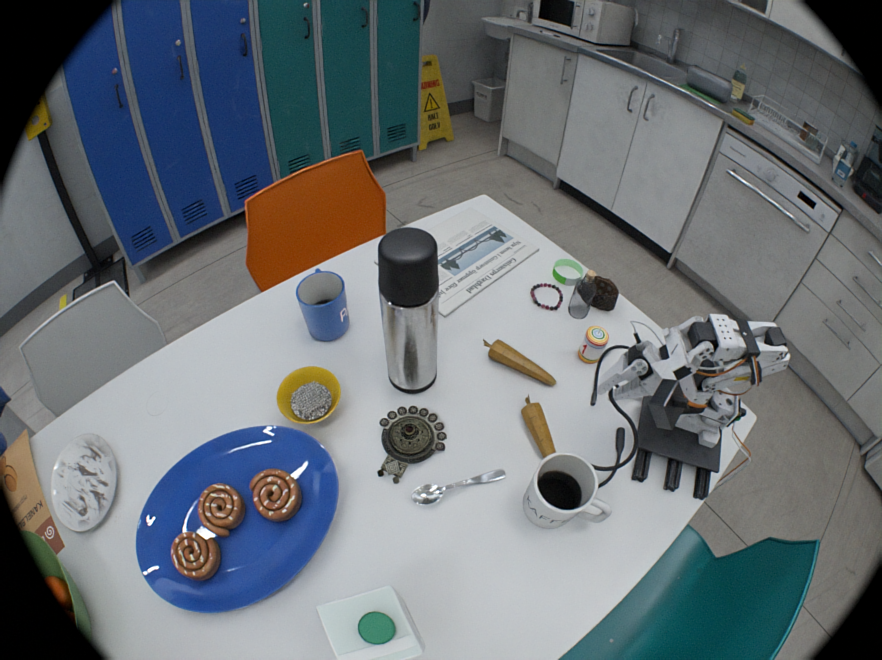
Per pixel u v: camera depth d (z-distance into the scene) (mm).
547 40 1821
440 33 2450
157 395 626
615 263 2037
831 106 1219
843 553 1050
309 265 1119
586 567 509
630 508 564
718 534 1193
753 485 1305
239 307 764
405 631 298
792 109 1429
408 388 657
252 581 453
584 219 2256
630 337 771
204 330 724
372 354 715
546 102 2121
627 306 821
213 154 1656
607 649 633
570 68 1868
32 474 456
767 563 532
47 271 1612
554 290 835
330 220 1096
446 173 2466
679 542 765
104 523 461
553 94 2052
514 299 813
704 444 599
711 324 476
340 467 587
